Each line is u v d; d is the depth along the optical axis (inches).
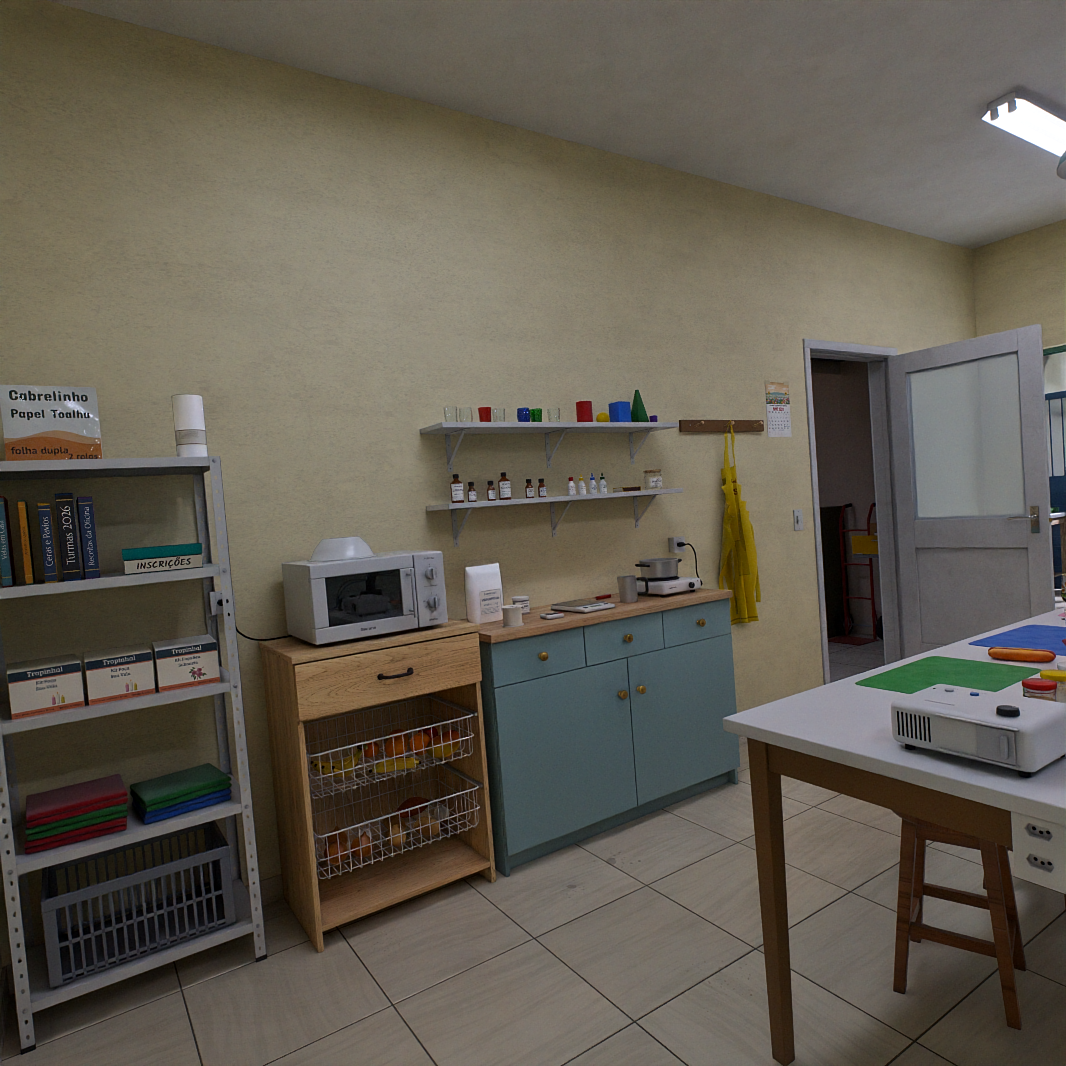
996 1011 67.52
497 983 76.99
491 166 117.57
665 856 101.53
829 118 125.49
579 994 74.27
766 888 62.73
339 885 94.27
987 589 166.26
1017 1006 65.16
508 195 119.32
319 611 86.59
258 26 91.62
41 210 84.04
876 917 83.52
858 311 173.58
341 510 103.30
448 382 112.90
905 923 70.61
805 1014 69.01
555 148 124.67
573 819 104.43
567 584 125.18
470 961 81.13
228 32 92.30
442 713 106.40
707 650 119.94
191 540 92.48
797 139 132.16
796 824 108.18
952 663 75.51
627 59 104.34
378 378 106.56
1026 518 155.90
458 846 102.74
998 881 66.05
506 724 98.36
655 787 113.26
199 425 81.99
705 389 144.44
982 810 47.21
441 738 94.14
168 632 90.92
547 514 123.01
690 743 117.57
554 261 124.32
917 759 50.52
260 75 97.73
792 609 158.80
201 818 80.95
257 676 96.76
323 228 102.27
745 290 151.31
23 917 82.05
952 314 197.88
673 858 100.80
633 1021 69.89
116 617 87.81
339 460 103.21
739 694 149.08
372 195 106.32
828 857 97.86
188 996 78.76
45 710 74.31
